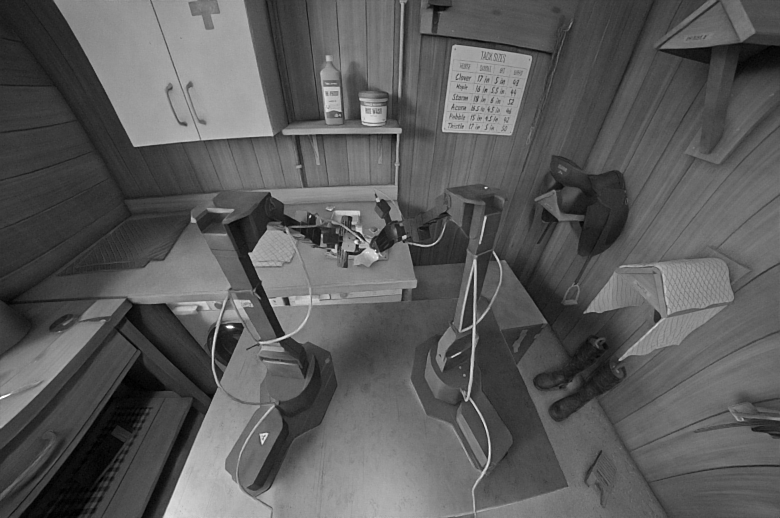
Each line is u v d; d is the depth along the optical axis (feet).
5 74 2.289
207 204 0.895
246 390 1.692
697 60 2.120
